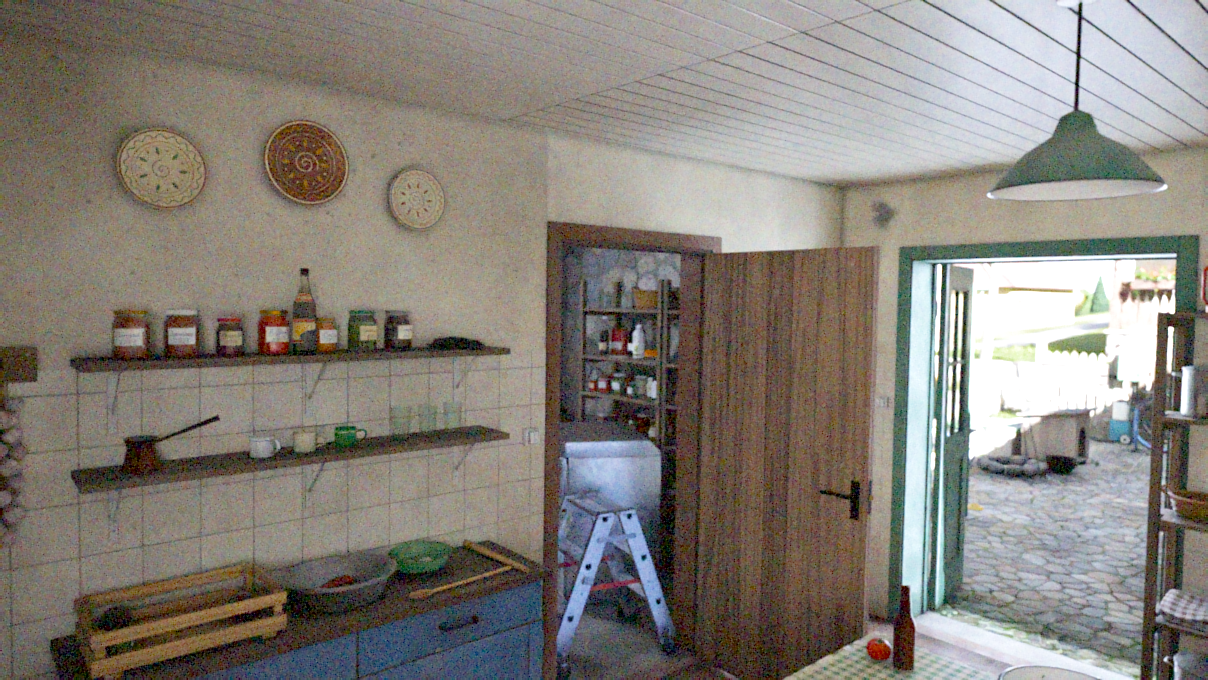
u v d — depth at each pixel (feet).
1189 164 10.823
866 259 10.207
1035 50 6.742
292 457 7.630
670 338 17.014
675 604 13.198
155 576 7.431
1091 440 33.888
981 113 9.002
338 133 8.417
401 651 7.731
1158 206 11.106
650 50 6.902
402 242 8.966
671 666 12.451
